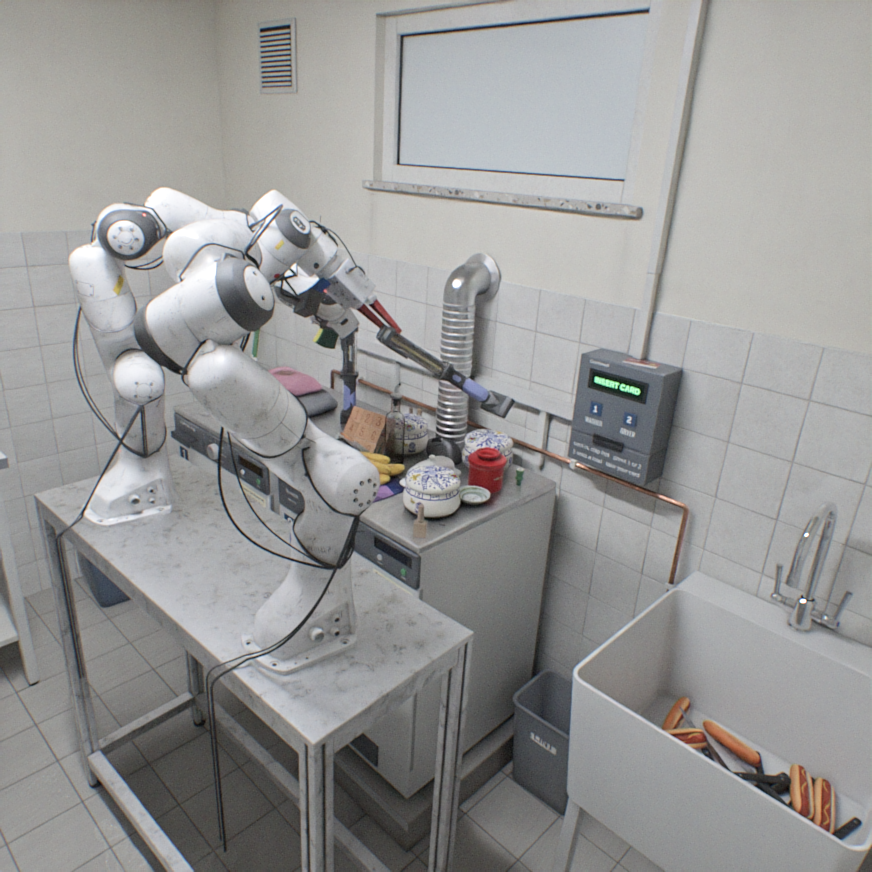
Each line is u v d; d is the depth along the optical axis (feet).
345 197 8.212
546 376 6.725
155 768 7.178
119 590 9.591
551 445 6.882
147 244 4.735
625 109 5.795
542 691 7.373
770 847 3.940
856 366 4.824
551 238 6.345
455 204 7.051
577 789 4.987
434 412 7.969
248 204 9.683
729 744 5.391
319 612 4.039
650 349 5.888
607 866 6.437
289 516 6.763
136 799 6.313
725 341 5.424
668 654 5.914
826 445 5.082
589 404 6.039
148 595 4.546
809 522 4.591
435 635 4.321
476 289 6.757
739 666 5.508
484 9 6.426
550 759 6.766
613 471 6.027
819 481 5.176
